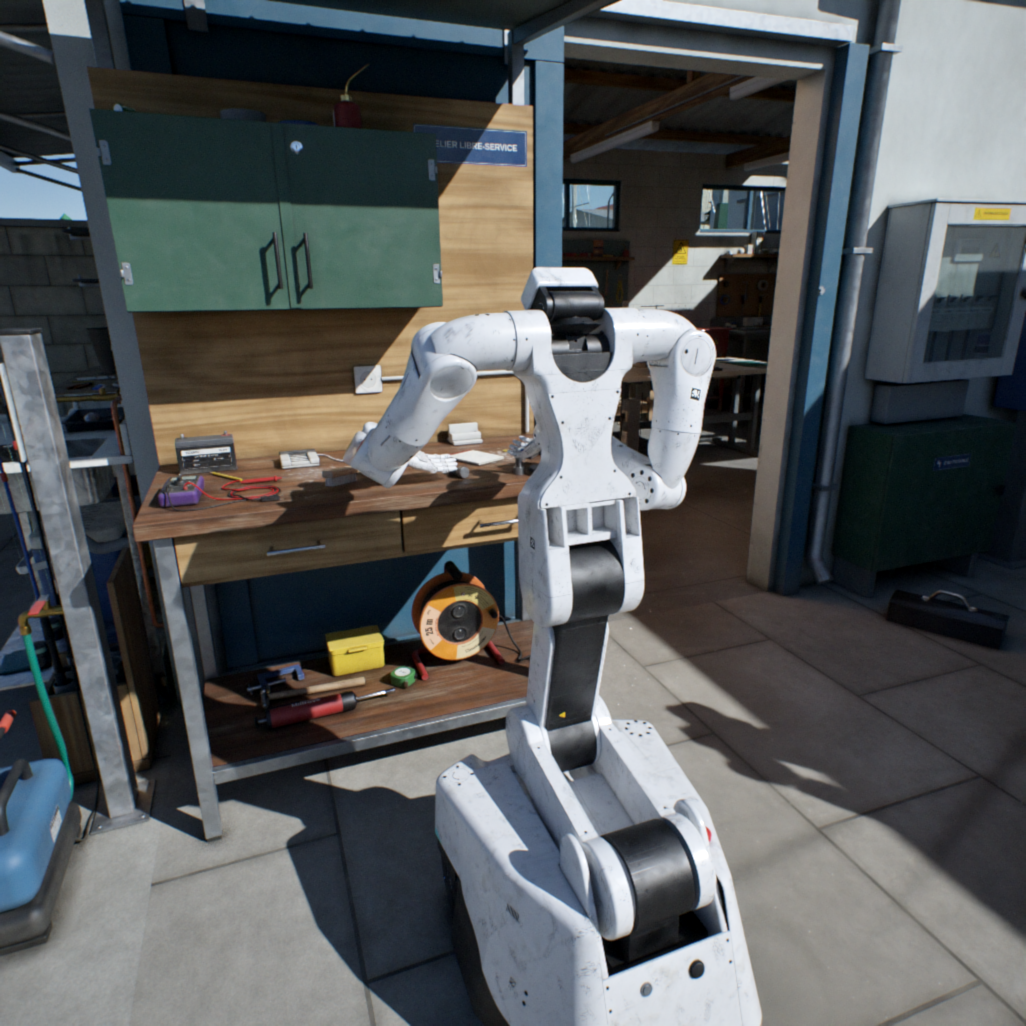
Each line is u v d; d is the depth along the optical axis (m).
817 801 1.979
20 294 5.919
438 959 1.529
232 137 1.695
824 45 2.634
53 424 1.652
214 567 1.662
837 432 3.088
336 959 1.533
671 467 1.330
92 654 1.803
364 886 1.716
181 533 1.586
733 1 2.466
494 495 1.833
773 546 3.257
